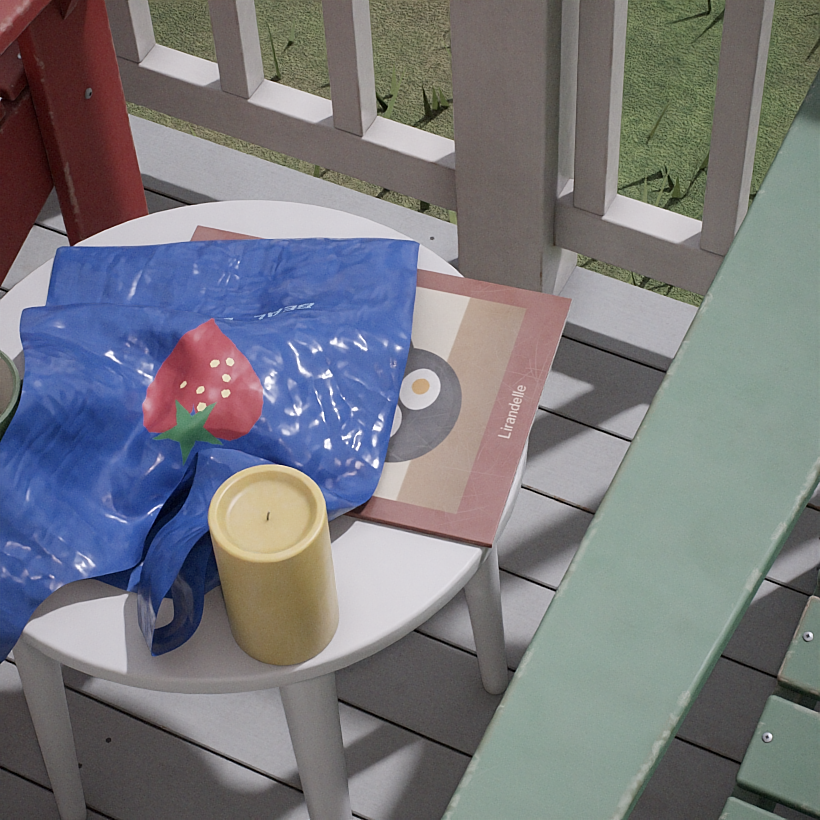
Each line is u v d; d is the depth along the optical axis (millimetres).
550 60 1714
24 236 1782
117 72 1792
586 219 1870
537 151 1790
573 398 1924
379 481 1302
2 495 1237
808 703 1453
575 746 1074
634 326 1974
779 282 1266
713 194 1771
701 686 1106
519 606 1785
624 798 1055
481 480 1299
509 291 1395
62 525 1254
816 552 1807
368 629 1240
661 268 1873
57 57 1691
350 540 1281
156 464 1288
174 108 2035
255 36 1937
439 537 1279
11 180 1730
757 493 1169
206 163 2133
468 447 1315
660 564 1142
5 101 1705
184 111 2031
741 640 1755
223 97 1985
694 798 1666
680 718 1087
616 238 1871
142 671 1228
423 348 1367
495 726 1084
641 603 1127
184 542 1206
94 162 1810
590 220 1869
